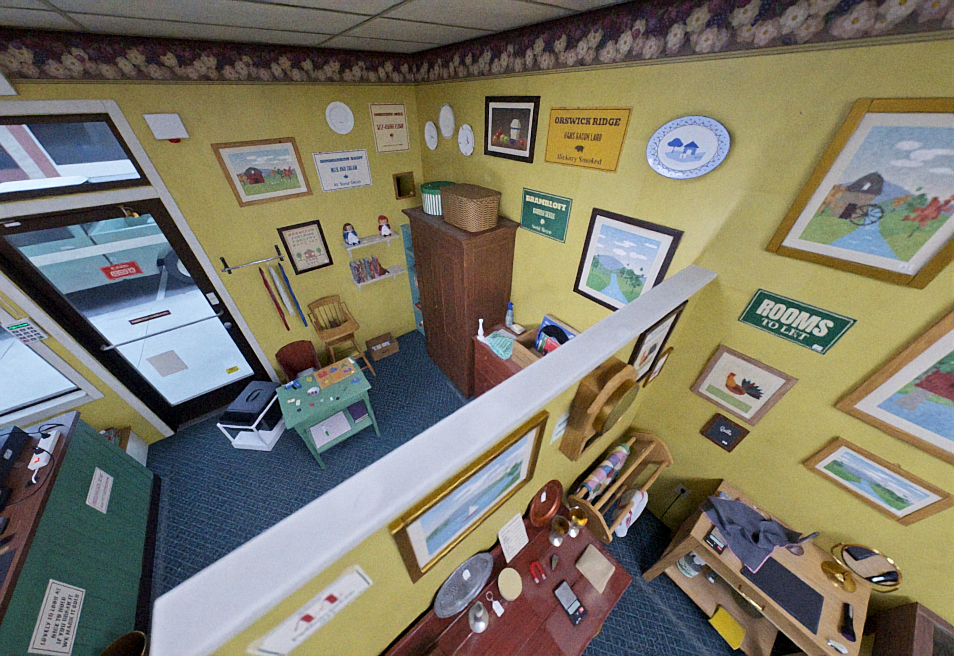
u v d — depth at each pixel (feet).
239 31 5.687
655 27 4.131
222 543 7.195
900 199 3.078
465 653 3.753
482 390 9.672
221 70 6.594
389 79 8.562
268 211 8.335
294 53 7.153
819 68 3.195
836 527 4.582
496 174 7.630
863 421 3.917
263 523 7.523
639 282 5.628
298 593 1.913
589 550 4.539
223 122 6.994
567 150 5.832
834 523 4.584
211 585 1.703
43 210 6.037
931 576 3.941
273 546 1.848
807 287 3.877
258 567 1.766
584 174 5.743
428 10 4.595
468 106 7.541
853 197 3.309
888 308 3.414
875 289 3.439
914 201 3.019
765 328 4.367
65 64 5.446
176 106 6.458
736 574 4.594
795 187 3.643
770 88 3.515
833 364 3.947
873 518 4.195
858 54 2.983
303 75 7.433
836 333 3.808
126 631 5.633
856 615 4.197
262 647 1.957
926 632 3.829
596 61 4.865
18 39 5.078
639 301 3.982
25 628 4.269
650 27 4.173
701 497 6.294
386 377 11.425
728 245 4.373
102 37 5.539
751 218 4.065
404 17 4.957
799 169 3.565
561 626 3.931
